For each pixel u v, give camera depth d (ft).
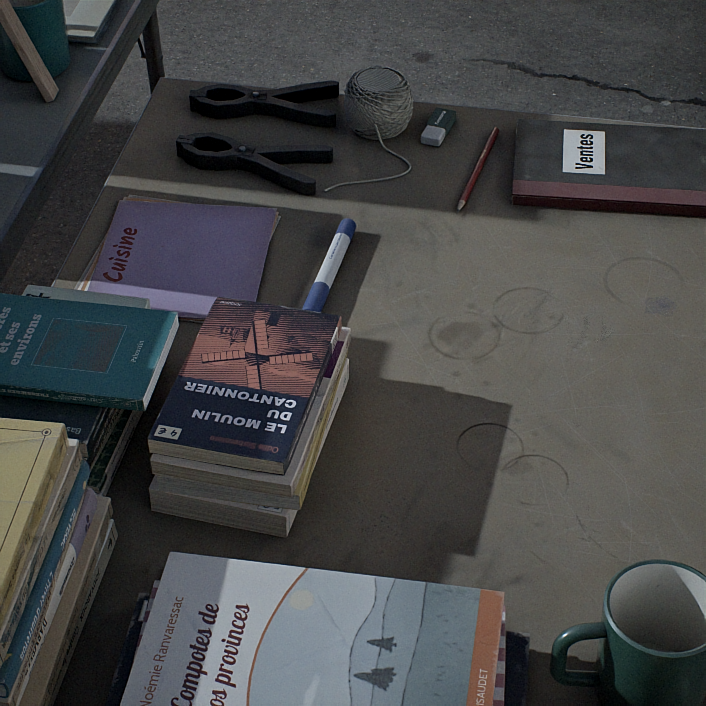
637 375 4.282
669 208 4.808
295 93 5.291
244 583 3.425
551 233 4.765
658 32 10.128
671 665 3.221
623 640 3.239
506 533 3.860
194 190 4.959
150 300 4.531
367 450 4.082
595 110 9.454
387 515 3.910
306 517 3.909
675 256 4.672
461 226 4.798
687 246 4.707
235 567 3.460
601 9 10.360
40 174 5.042
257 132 5.200
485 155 5.049
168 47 10.077
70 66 5.532
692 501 3.930
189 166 5.058
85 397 3.867
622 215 4.828
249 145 5.043
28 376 3.903
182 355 4.371
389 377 4.291
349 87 5.109
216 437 3.778
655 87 9.636
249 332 4.066
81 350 3.973
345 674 3.239
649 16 10.282
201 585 3.421
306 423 3.884
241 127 5.223
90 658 3.593
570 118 5.235
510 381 4.272
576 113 9.432
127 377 3.895
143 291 4.562
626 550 3.813
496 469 4.024
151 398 4.242
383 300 4.538
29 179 5.020
